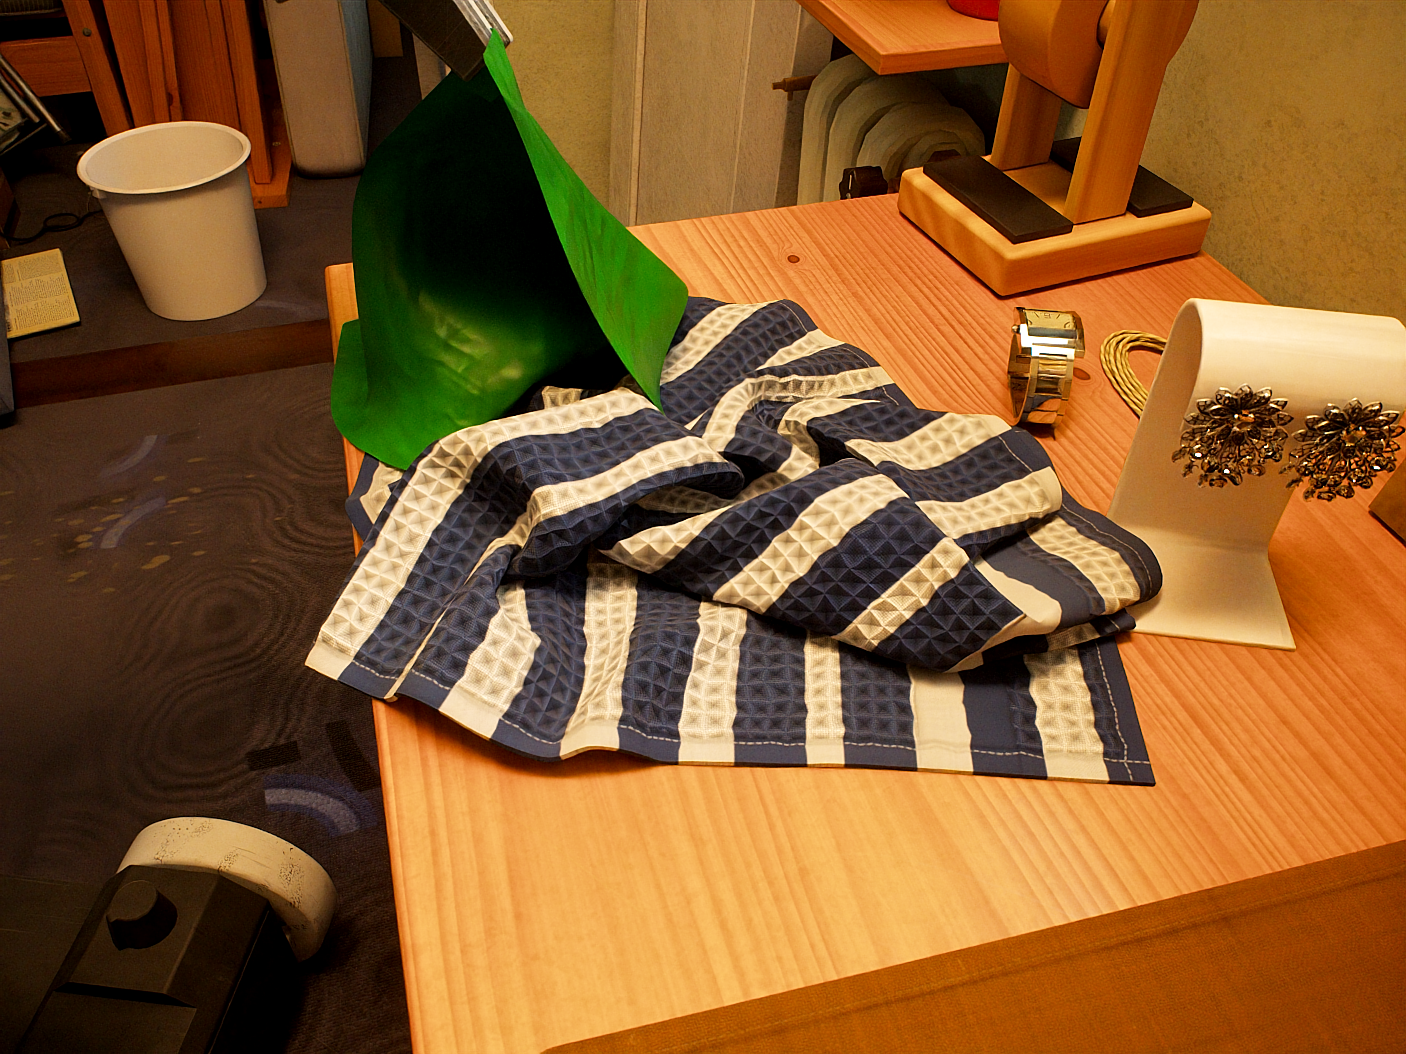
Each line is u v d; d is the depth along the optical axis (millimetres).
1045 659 444
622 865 377
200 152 2021
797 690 431
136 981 890
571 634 447
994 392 583
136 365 1883
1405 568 490
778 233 707
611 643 443
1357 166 605
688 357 590
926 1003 340
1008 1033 333
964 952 352
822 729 417
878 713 423
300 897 1019
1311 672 445
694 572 458
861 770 407
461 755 409
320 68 2259
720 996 344
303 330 1970
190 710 1355
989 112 951
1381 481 535
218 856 991
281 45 2219
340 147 2374
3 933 962
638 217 1681
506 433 457
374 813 1254
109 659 1412
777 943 357
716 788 400
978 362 603
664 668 421
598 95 1755
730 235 704
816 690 431
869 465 478
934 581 424
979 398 579
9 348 1924
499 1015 339
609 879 373
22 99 2213
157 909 904
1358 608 472
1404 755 415
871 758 407
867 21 798
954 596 419
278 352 1918
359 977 1114
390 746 411
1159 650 452
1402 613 470
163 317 2004
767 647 446
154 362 1890
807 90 1058
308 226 2263
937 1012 338
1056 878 376
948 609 419
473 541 466
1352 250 619
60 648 1424
